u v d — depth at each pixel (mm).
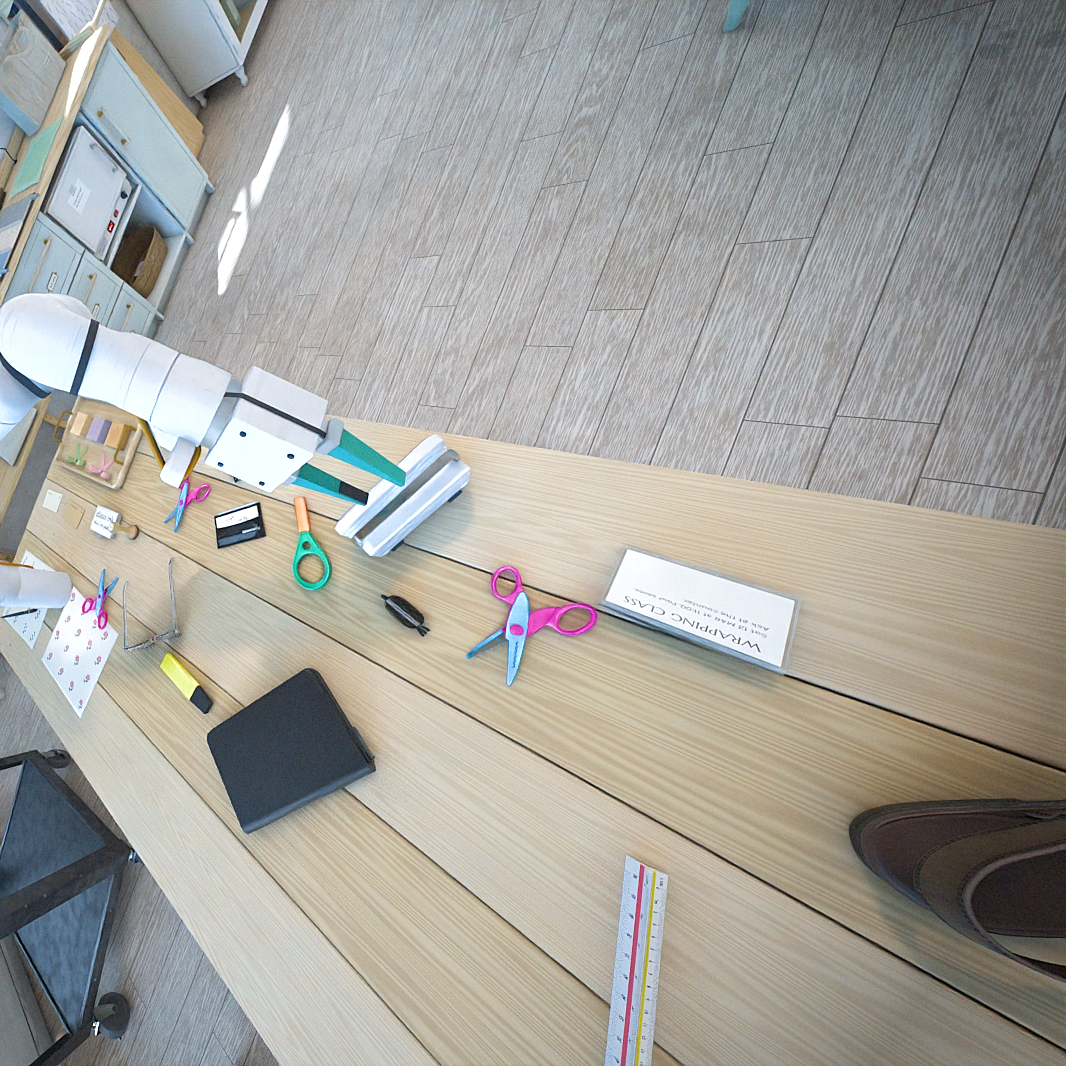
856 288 825
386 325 1449
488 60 1459
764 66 995
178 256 2317
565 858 408
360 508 503
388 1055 453
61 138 1668
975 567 315
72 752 886
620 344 1034
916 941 295
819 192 888
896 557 337
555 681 445
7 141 1991
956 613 315
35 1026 1597
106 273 1984
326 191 1787
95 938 1347
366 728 547
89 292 1903
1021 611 300
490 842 445
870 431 772
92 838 1460
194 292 2200
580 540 461
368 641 572
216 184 2325
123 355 347
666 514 424
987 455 694
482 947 429
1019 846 242
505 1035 404
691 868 361
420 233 1456
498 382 1183
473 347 1250
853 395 795
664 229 1036
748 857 345
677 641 399
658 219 1048
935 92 824
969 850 253
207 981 1272
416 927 466
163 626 814
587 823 405
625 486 449
